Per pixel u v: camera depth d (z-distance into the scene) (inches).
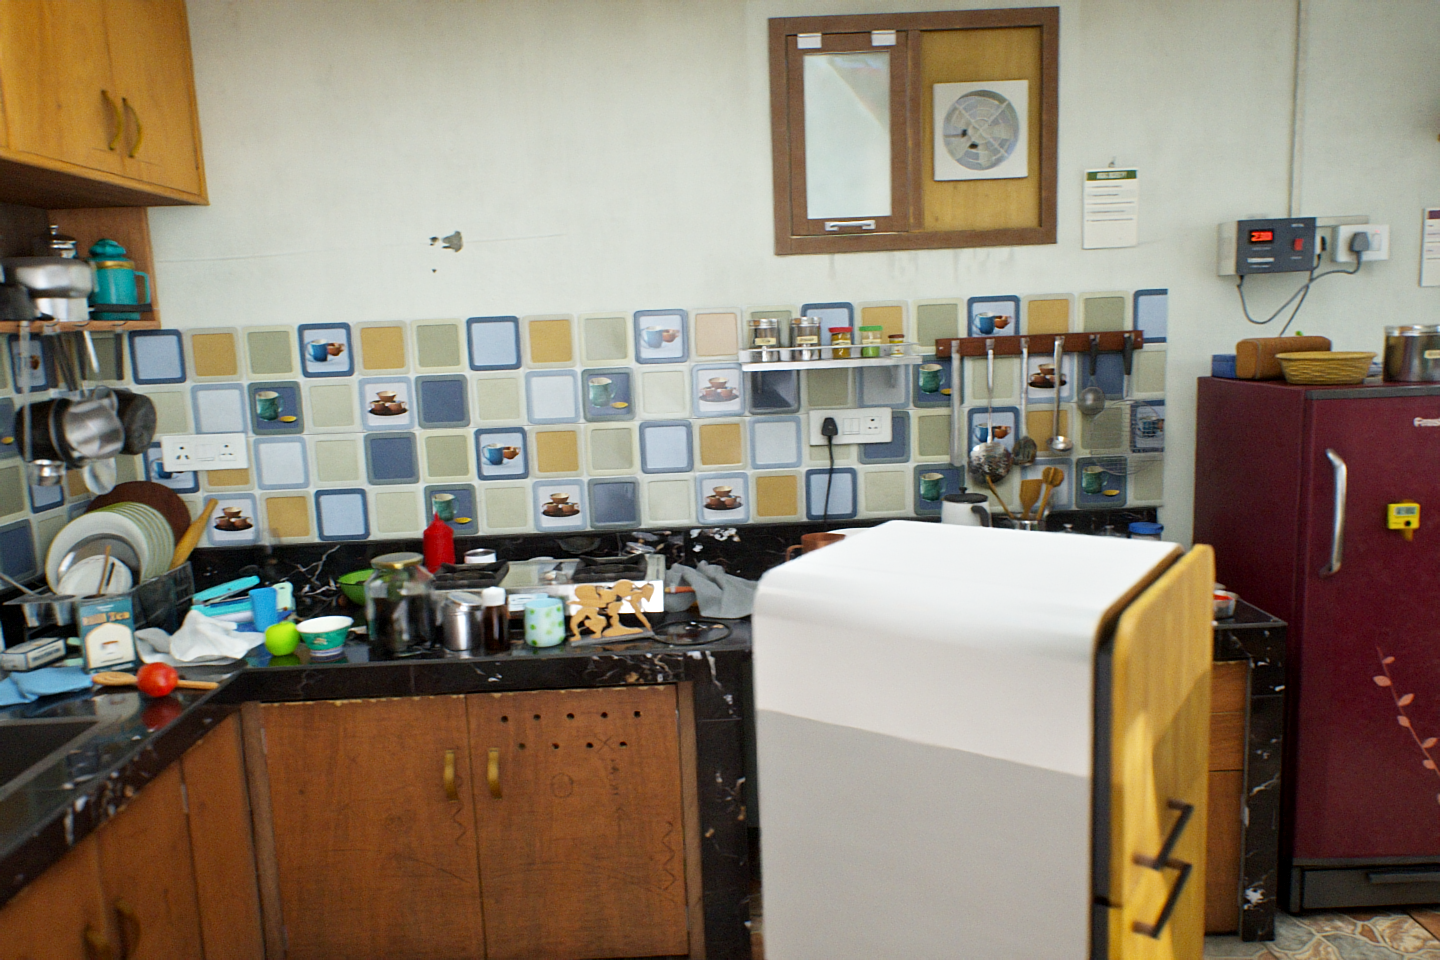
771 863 65.66
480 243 113.89
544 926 98.22
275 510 117.71
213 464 116.41
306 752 95.28
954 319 115.72
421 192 112.98
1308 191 114.49
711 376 116.24
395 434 116.58
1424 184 114.58
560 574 104.35
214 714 87.43
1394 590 96.19
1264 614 96.65
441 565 109.36
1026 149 113.31
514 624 103.23
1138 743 54.18
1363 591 96.27
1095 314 115.88
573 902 97.91
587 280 114.65
